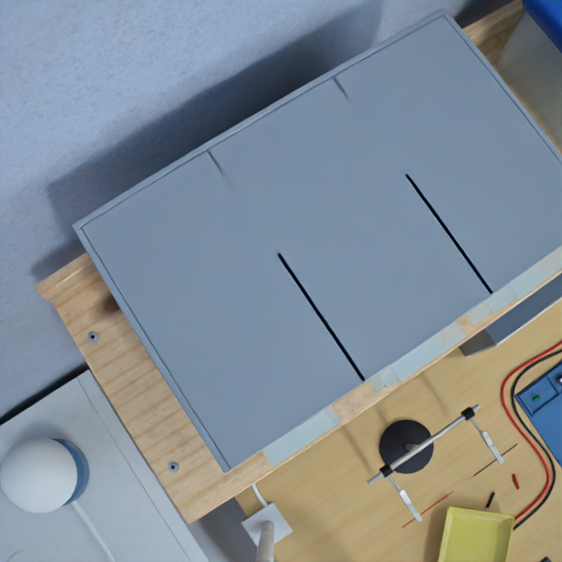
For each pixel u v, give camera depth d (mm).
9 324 578
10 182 383
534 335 893
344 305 363
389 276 366
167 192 375
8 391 757
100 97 364
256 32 399
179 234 370
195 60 388
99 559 783
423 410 872
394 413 872
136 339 508
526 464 858
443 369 884
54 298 505
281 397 353
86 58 326
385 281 366
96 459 808
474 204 375
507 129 385
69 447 781
